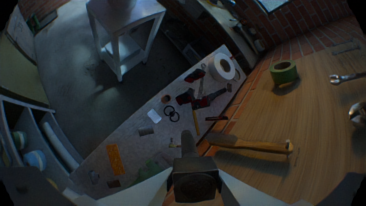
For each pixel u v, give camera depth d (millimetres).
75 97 942
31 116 374
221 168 278
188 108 515
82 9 969
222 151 333
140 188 58
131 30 1298
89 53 1044
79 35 978
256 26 787
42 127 575
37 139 382
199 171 84
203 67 571
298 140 166
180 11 1316
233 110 552
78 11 939
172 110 482
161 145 443
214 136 361
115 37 493
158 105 461
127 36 958
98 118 1038
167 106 461
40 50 671
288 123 221
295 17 505
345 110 77
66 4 800
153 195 52
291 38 674
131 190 54
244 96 587
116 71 908
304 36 496
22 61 308
